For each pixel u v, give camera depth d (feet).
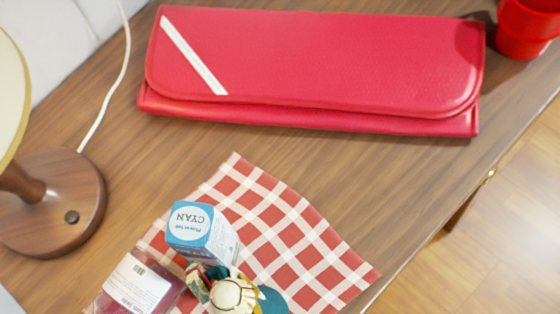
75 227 1.823
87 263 1.854
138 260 1.572
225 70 1.885
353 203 1.795
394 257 1.722
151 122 1.993
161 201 1.890
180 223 1.458
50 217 1.831
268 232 1.799
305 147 1.881
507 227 4.082
